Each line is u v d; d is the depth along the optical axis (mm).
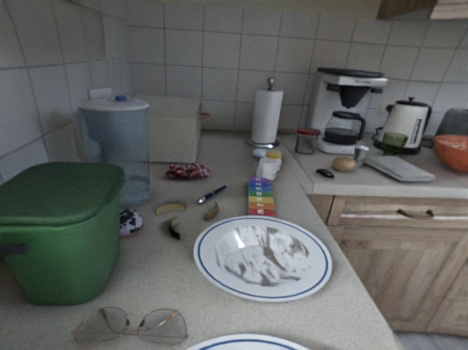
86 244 367
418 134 1167
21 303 414
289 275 478
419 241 1034
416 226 990
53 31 636
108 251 439
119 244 504
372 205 947
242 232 560
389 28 1207
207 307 427
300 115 1364
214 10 1145
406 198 932
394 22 1198
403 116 1150
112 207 431
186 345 370
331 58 1252
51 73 634
